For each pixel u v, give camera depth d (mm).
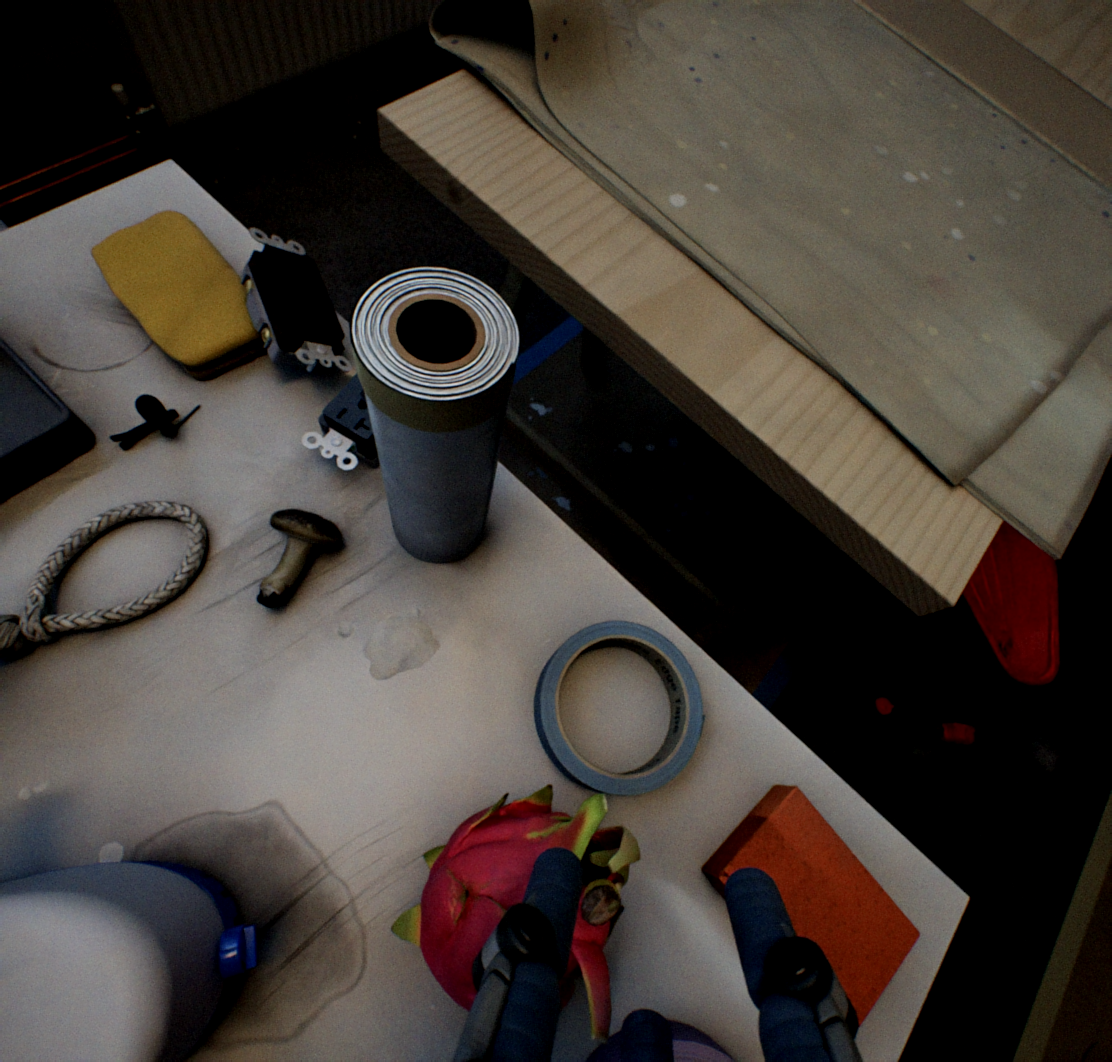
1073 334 538
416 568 362
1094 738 1276
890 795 1142
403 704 333
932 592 421
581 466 1269
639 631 349
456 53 511
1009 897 1116
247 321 375
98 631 316
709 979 313
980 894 1108
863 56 641
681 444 1340
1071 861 1166
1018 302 542
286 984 279
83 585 323
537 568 377
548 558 381
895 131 603
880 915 318
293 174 1403
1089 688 1319
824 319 482
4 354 356
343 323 414
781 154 552
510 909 144
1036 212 599
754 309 477
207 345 364
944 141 614
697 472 1321
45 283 382
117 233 381
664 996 307
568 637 365
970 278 541
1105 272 583
